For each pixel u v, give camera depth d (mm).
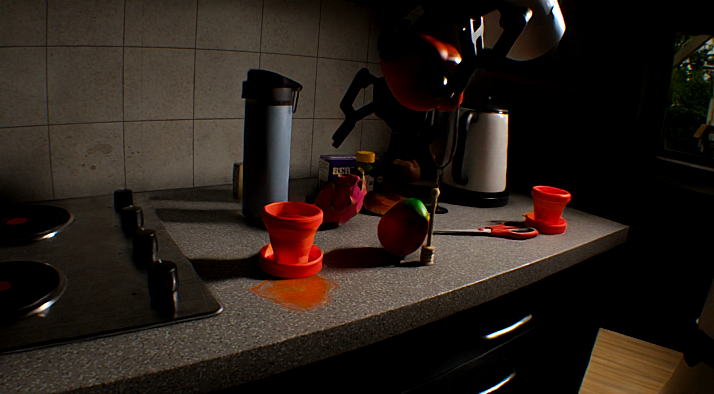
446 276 590
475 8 327
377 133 1194
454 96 415
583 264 884
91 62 752
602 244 822
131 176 859
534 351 857
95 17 731
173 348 382
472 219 863
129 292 461
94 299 436
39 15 671
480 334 701
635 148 1885
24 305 388
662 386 583
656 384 589
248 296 496
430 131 579
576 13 1617
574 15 1612
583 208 1963
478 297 591
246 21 906
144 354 367
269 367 416
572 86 1722
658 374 614
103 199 790
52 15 685
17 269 459
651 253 1692
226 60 907
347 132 561
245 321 443
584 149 1942
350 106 556
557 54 1597
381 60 439
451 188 992
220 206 825
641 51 1947
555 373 980
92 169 808
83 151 789
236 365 393
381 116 566
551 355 924
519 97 1534
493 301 694
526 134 1618
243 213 758
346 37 1058
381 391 592
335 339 456
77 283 464
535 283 767
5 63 660
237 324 436
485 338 641
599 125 1983
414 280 572
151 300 451
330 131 1108
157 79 836
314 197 937
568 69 1669
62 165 771
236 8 885
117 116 810
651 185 1638
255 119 697
